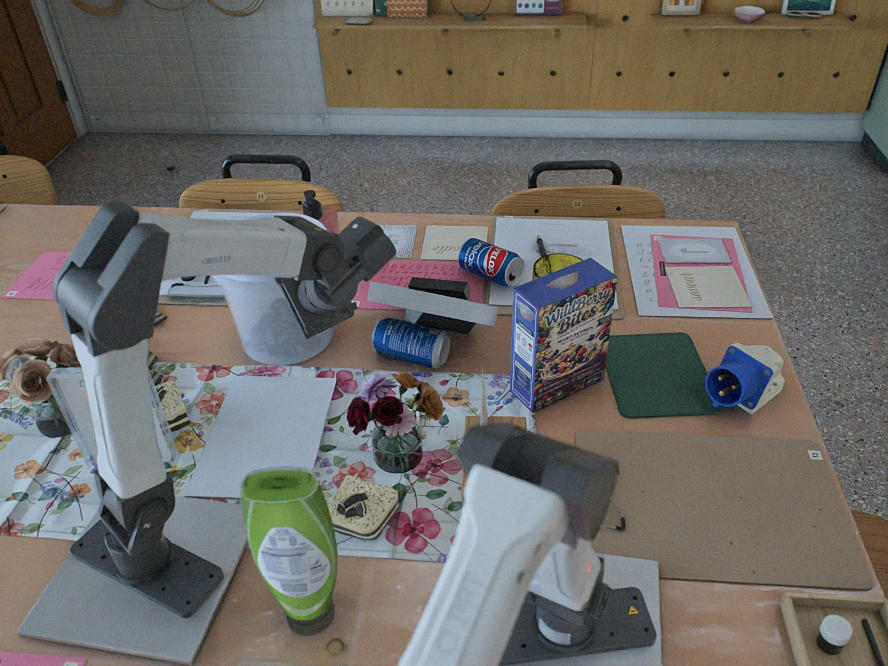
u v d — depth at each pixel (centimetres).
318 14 338.8
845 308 258.9
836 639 83.4
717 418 115.4
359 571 96.4
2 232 164.2
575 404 118.5
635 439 112.0
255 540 79.9
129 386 80.1
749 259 148.2
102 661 88.1
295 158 175.8
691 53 334.1
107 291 71.6
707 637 88.3
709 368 124.1
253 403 119.8
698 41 330.7
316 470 109.4
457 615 46.4
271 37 352.7
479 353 128.6
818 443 110.9
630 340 129.5
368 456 111.2
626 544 98.0
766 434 112.6
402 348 123.6
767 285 270.4
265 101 372.4
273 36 352.3
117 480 84.2
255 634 90.1
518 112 363.9
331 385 122.5
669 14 320.8
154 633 89.1
